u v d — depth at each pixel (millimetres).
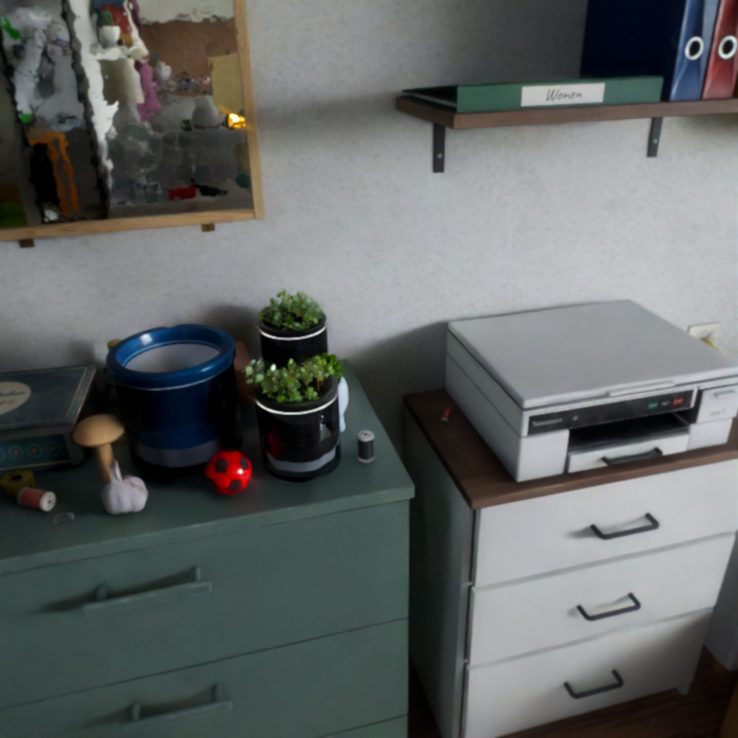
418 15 1081
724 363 1126
